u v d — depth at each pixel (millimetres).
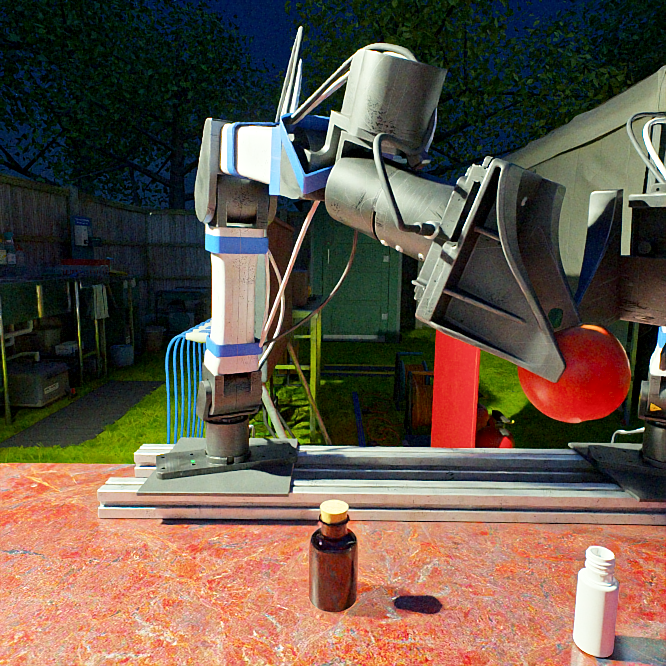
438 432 2358
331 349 5739
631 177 3292
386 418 3412
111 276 4618
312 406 2660
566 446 2951
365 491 679
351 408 3548
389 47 349
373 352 5576
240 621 494
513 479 807
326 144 391
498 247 290
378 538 641
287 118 409
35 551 604
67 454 2722
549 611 516
